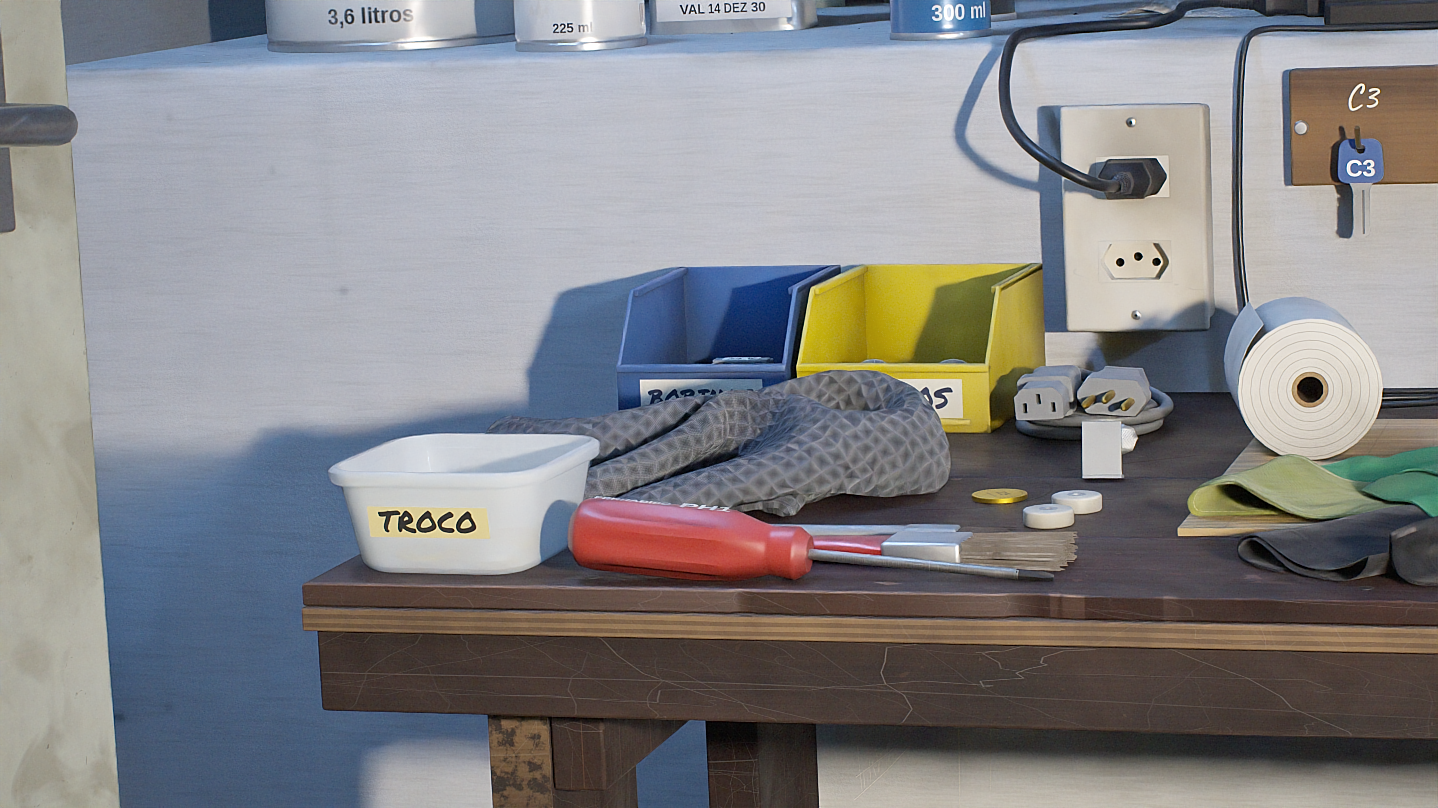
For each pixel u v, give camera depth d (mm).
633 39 2026
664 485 1589
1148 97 1884
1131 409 1748
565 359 2000
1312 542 1441
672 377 1836
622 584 1466
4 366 1449
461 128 1996
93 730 1502
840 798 1996
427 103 1999
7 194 1440
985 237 1921
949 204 1924
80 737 1496
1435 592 1381
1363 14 1872
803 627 1436
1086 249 1866
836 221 1943
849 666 1441
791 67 1937
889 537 1487
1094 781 1953
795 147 1943
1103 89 1890
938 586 1434
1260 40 1864
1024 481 1656
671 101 1959
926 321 1921
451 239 2008
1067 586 1423
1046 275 1915
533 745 1534
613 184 1976
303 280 2037
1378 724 1384
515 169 1991
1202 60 1873
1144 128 1847
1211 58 1872
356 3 2104
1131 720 1411
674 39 2089
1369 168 1830
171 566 2090
